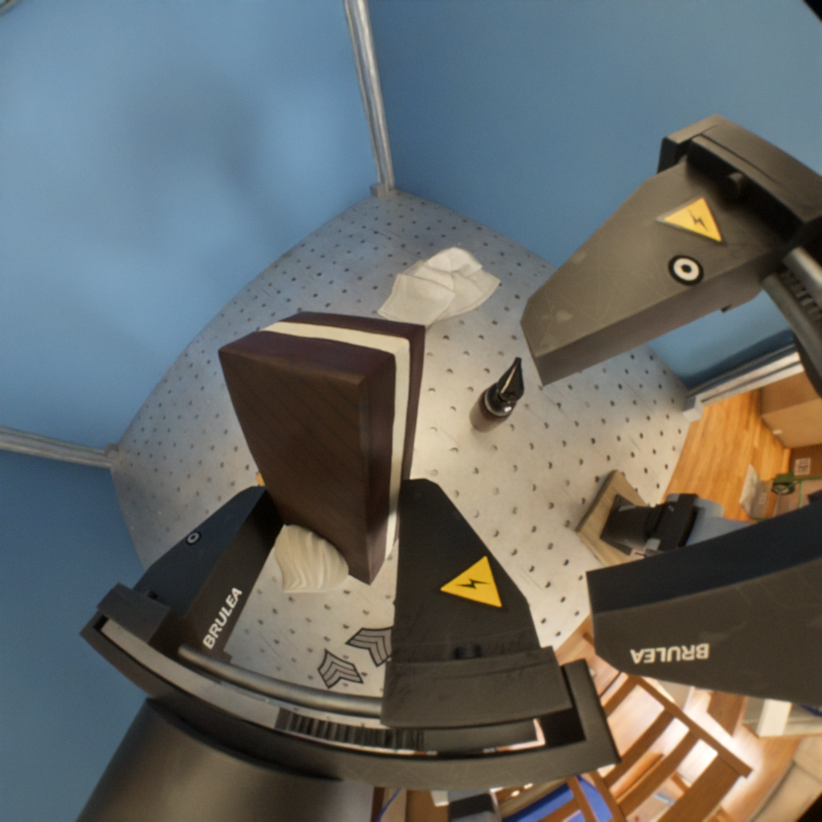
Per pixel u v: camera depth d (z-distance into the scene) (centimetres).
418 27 19.5
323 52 25.7
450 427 43.6
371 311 53.4
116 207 26.7
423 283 49.7
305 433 6.6
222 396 54.4
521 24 12.1
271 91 28.4
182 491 49.5
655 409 35.2
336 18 20.0
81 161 16.9
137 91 15.2
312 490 8.2
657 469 32.0
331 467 6.8
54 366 32.8
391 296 53.5
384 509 9.0
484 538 37.1
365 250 59.7
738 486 71.7
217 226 45.9
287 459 7.9
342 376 5.0
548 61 14.9
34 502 28.0
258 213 50.7
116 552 41.3
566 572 31.8
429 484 9.8
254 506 10.2
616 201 25.7
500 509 38.0
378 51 27.4
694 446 91.4
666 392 35.3
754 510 60.9
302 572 9.1
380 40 24.7
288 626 37.4
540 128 25.6
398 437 8.0
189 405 55.9
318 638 36.0
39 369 29.9
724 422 86.6
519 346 45.3
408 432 8.9
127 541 46.7
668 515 19.4
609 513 31.4
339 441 6.0
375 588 37.7
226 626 6.5
